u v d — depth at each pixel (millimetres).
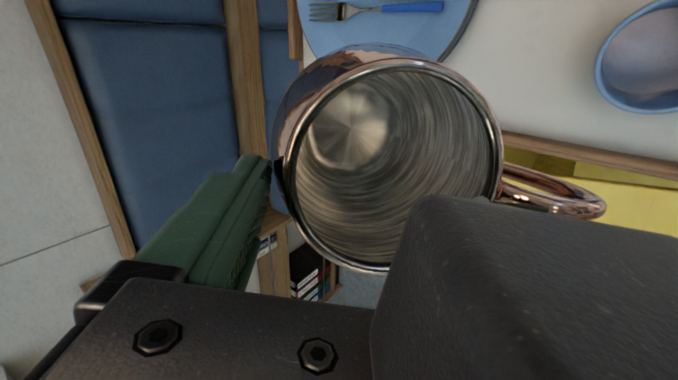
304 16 479
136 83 845
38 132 784
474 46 388
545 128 372
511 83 377
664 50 291
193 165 1060
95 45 754
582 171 968
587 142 353
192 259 59
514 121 390
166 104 930
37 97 764
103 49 768
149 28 844
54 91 785
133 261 54
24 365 915
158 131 928
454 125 152
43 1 666
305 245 1814
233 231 72
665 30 287
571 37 331
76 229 909
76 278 948
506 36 364
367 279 1764
